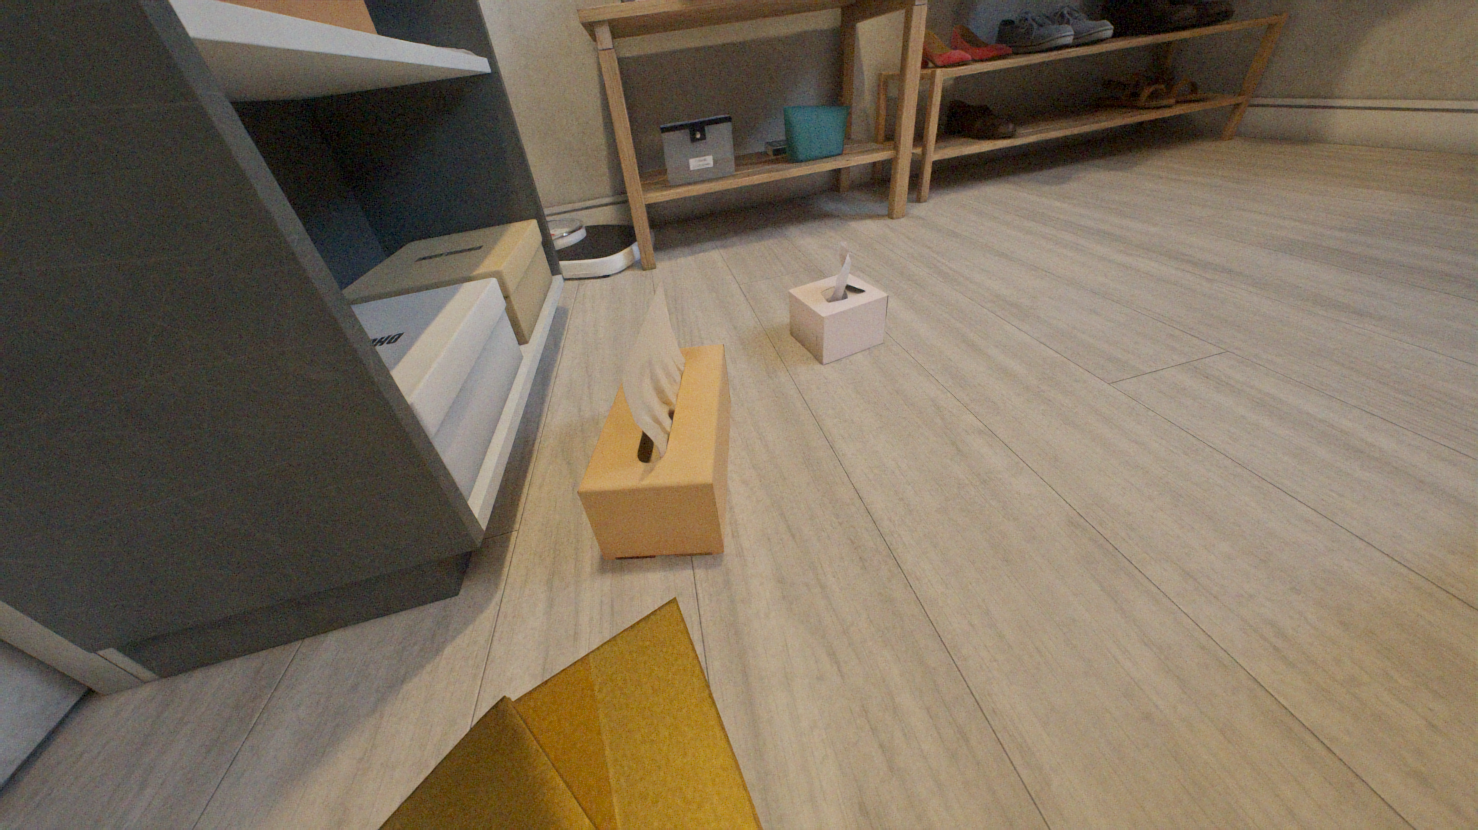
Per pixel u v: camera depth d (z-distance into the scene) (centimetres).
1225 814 24.9
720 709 32.1
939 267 89.8
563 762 30.7
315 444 30.7
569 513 49.0
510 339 59.1
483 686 35.4
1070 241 92.1
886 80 133.3
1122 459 45.6
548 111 124.2
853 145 126.1
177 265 24.0
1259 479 41.8
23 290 23.1
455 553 38.4
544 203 135.4
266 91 50.6
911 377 61.3
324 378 28.7
